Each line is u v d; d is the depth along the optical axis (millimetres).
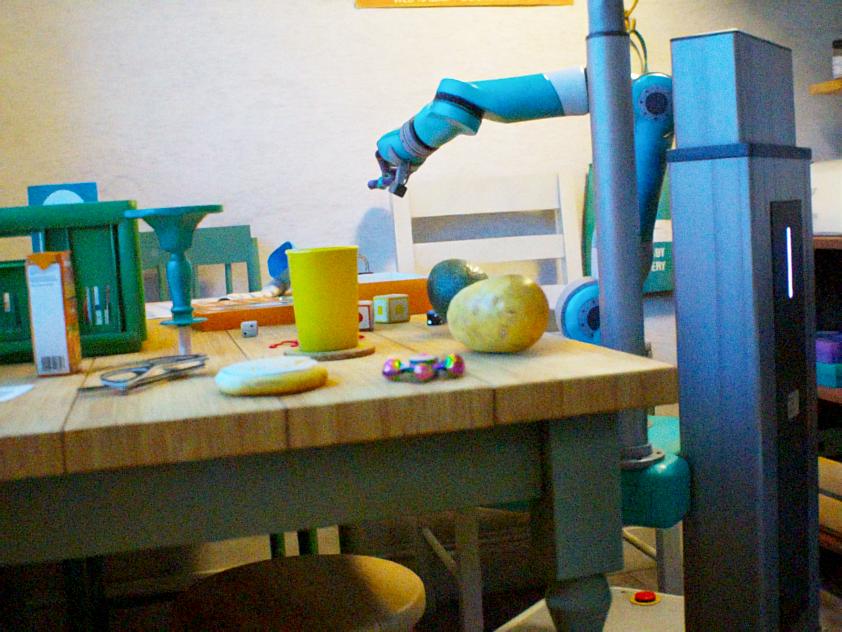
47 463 708
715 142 1211
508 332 927
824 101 2529
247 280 2197
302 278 993
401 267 2192
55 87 2066
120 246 1137
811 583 1398
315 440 756
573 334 1410
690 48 1215
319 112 2209
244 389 798
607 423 863
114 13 2084
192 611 1148
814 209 2235
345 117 2225
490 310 928
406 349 1036
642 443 1242
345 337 1003
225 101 2156
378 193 2256
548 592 896
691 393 1251
